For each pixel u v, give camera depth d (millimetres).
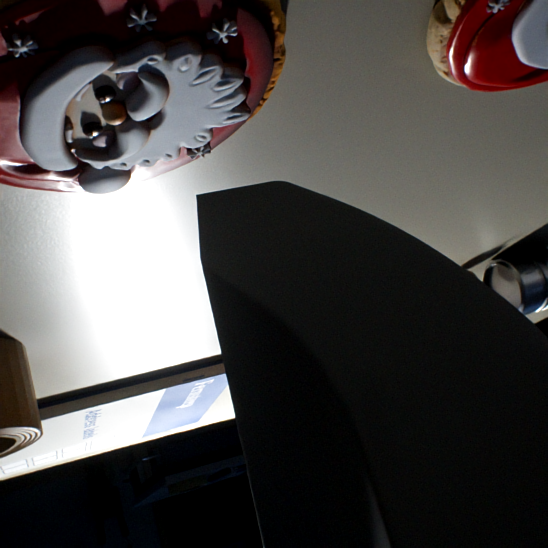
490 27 222
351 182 334
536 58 241
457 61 237
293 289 69
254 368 77
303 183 318
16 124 192
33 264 315
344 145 296
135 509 6327
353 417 52
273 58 207
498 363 55
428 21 233
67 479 6243
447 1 218
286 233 82
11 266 310
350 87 255
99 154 218
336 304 65
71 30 172
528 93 304
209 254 80
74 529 6123
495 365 55
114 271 349
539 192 433
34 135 196
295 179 312
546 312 879
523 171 390
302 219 85
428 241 459
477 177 378
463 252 509
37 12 164
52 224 285
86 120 203
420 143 317
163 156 227
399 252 73
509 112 316
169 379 580
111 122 200
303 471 76
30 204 266
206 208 94
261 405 80
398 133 301
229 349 82
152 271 364
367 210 374
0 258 300
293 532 90
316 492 74
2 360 381
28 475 5965
